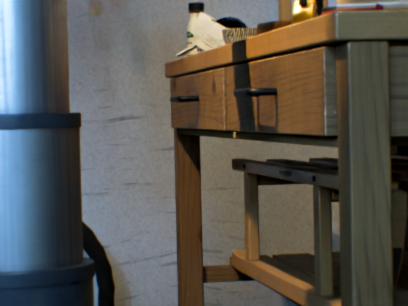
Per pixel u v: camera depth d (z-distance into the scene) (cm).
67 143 129.4
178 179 259.9
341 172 139.8
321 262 184.7
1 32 126.5
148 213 321.8
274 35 163.6
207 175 324.4
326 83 141.2
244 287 327.2
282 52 160.8
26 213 126.4
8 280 125.2
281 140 169.0
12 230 126.2
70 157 129.9
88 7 317.2
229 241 326.1
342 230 140.1
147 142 321.2
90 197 318.9
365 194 136.9
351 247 137.1
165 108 321.8
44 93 128.2
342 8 146.0
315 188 185.5
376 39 136.3
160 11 320.7
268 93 163.8
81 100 317.7
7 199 126.1
